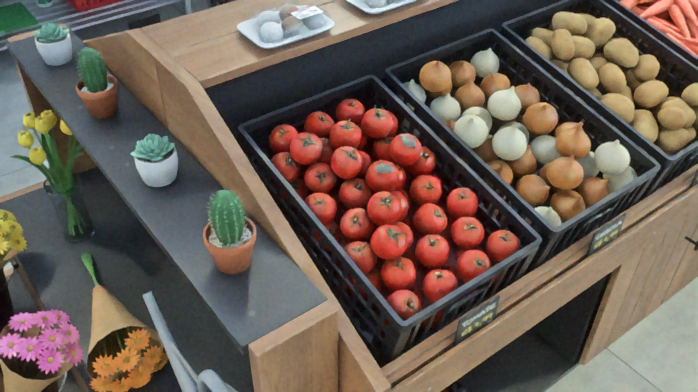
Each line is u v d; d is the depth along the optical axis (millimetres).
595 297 1843
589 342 1954
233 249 1144
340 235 1361
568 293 1475
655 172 1499
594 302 1856
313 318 1129
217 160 1354
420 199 1403
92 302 1774
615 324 1991
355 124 1530
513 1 1886
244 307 1146
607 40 1841
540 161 1560
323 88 1617
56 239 1951
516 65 1787
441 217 1359
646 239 1606
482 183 1400
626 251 1563
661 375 2144
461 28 1811
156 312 1458
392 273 1252
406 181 1488
